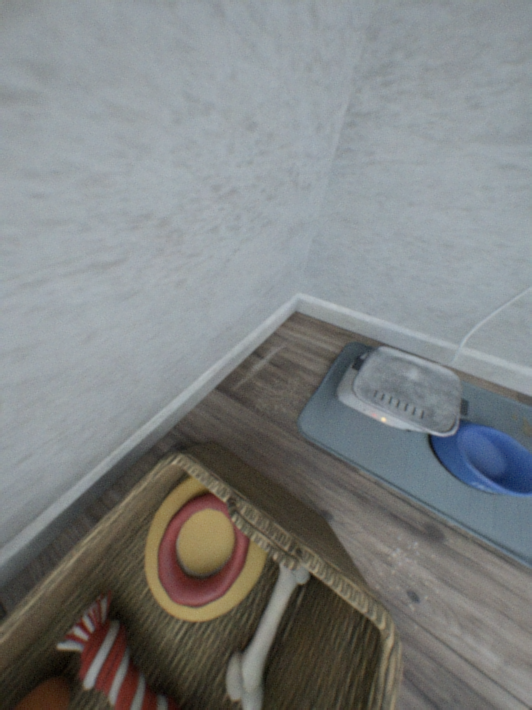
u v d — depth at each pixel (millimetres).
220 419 399
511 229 238
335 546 224
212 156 136
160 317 192
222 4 95
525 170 197
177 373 290
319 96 178
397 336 495
